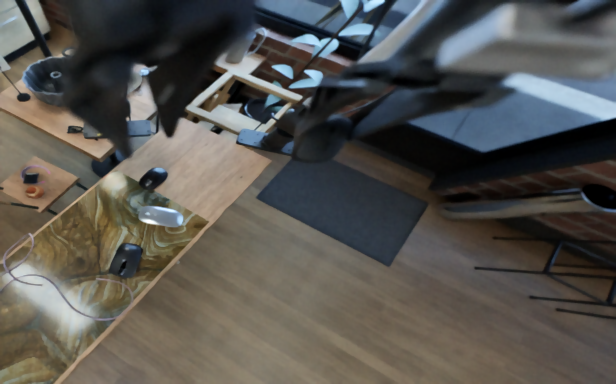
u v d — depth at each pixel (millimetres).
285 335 1166
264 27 1198
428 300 1227
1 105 774
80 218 469
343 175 1485
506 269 1181
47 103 741
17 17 1569
